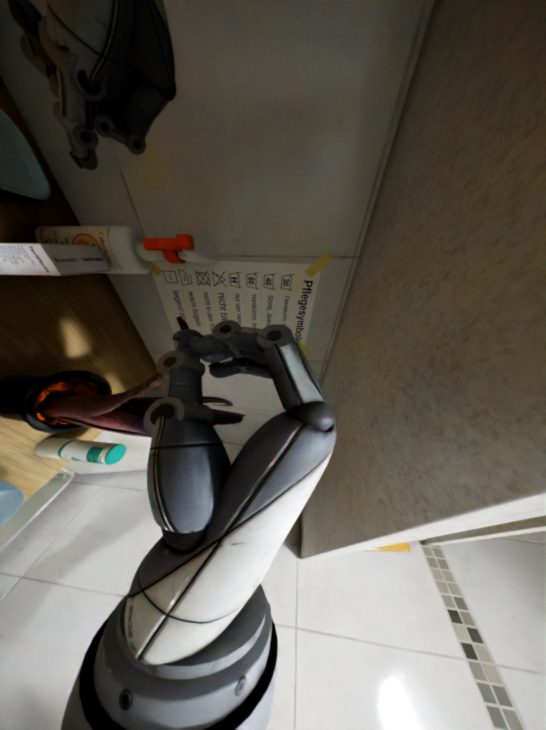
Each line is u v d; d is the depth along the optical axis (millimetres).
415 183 167
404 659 402
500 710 358
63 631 428
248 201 281
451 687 376
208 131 239
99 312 371
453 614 453
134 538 568
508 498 74
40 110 242
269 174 259
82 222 323
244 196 277
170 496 63
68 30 110
